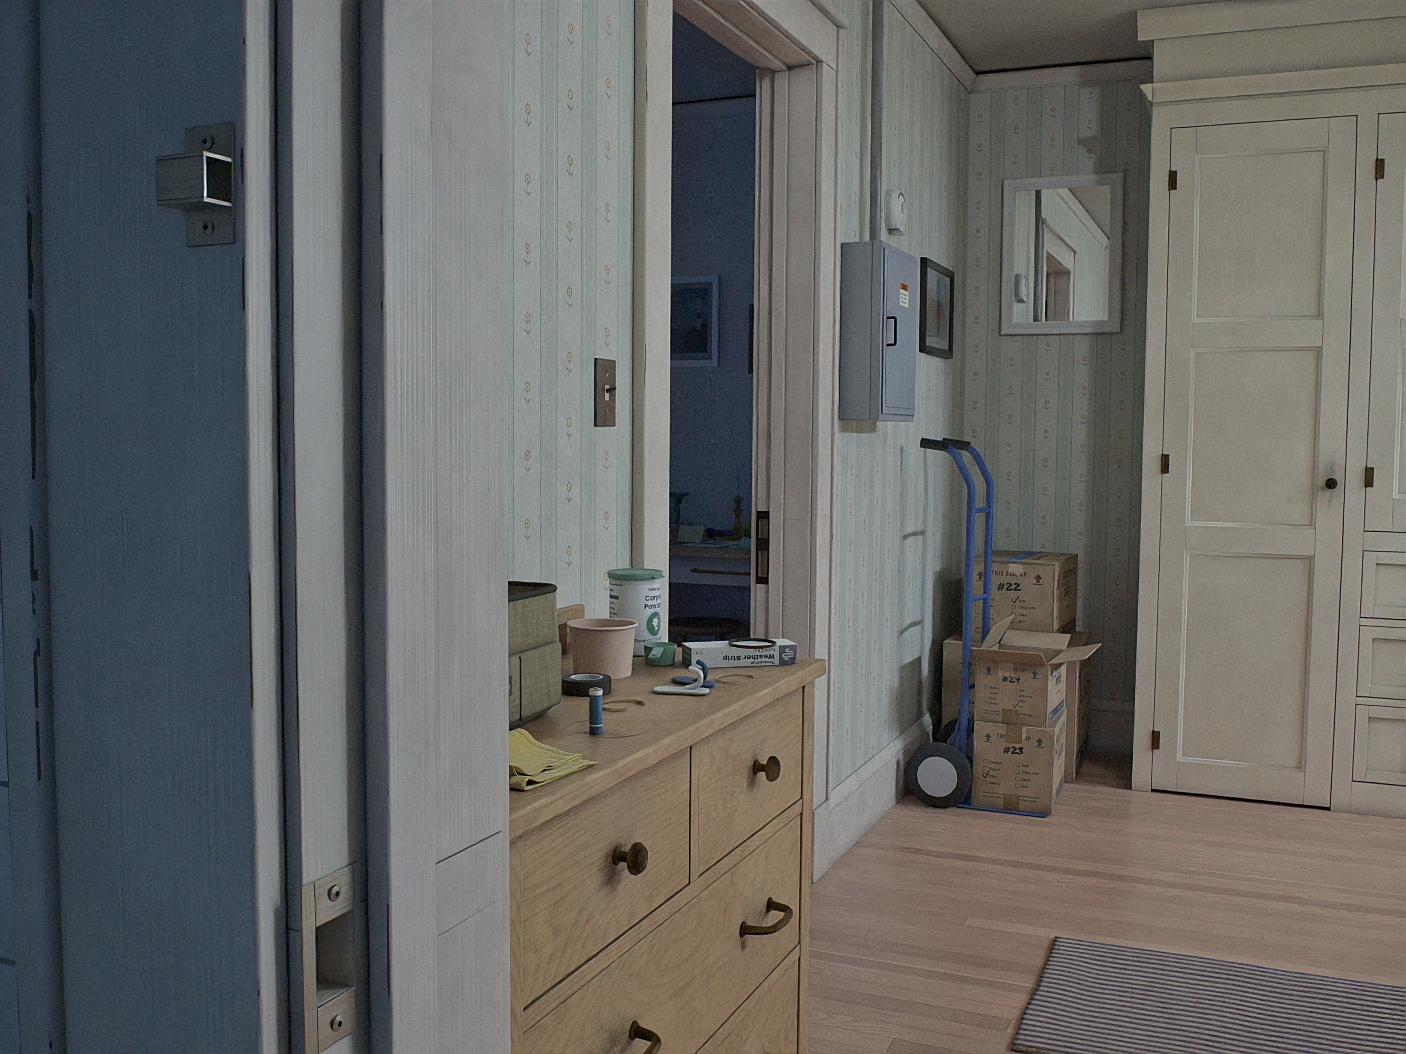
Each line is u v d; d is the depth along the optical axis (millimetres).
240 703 468
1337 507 3887
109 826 498
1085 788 4200
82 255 486
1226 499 4020
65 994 515
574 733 1450
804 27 3017
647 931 1440
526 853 1196
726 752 1639
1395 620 3841
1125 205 4549
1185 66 3985
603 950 1345
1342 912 3094
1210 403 4022
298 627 479
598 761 1327
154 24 466
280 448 476
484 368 587
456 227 563
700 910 1579
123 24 472
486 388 589
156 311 473
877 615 3828
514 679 1420
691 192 5202
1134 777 4170
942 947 2885
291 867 486
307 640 484
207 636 472
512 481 1953
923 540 4311
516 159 1931
